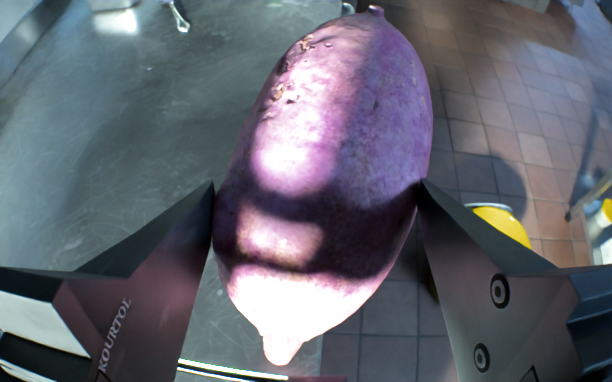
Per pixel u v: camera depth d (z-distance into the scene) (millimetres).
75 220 434
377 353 1166
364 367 1140
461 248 92
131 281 76
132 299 76
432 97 1808
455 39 2118
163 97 551
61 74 587
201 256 115
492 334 75
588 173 1617
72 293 56
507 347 68
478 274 83
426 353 1164
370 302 1263
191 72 582
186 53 609
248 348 369
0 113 537
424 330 1208
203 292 399
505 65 2029
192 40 630
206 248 118
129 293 75
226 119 530
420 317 1235
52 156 487
